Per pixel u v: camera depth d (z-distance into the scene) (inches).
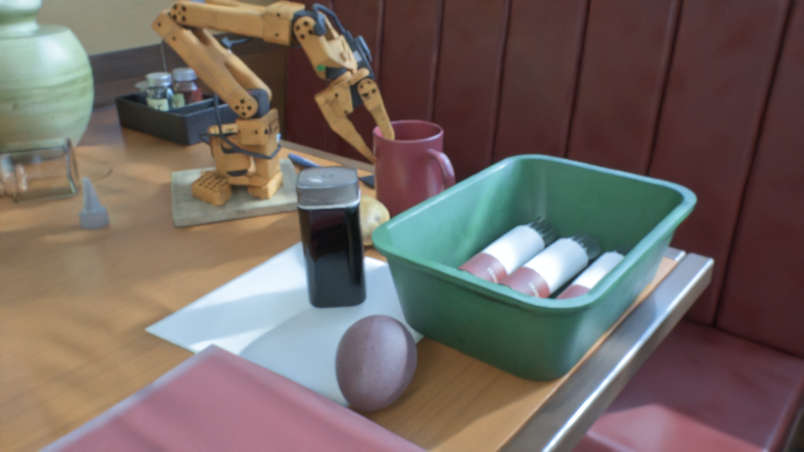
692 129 40.99
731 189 40.26
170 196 33.83
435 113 53.20
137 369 20.90
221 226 30.44
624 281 20.91
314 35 27.42
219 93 28.97
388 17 54.16
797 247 38.63
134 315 23.75
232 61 30.04
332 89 28.31
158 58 53.24
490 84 49.38
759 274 40.40
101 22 49.26
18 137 37.31
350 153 60.16
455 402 19.23
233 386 18.02
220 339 22.25
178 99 43.52
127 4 50.40
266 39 27.91
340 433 16.35
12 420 18.87
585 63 44.46
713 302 42.83
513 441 17.77
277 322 23.12
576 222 27.54
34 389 20.10
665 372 38.98
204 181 32.35
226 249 28.33
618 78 43.26
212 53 29.13
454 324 20.61
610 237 26.75
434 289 20.37
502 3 47.46
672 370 39.17
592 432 34.21
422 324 21.68
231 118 42.94
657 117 42.53
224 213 30.75
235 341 22.13
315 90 61.19
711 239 41.66
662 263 26.53
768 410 35.90
